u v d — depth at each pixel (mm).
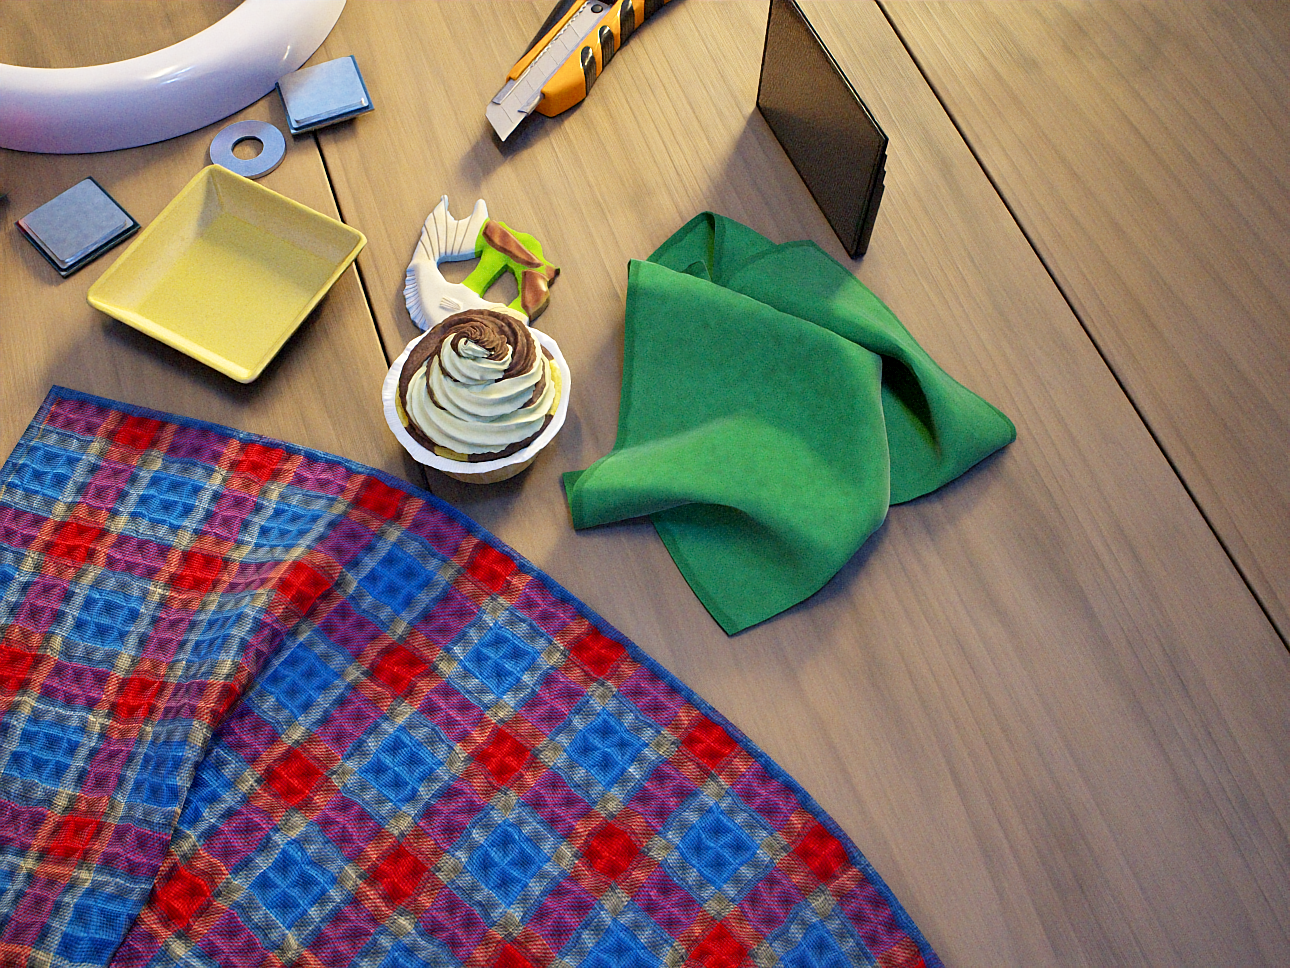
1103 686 460
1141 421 514
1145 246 557
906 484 493
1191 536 490
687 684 457
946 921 420
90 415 503
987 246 555
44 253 540
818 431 486
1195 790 442
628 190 566
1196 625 472
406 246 549
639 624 468
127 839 413
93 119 555
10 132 560
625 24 599
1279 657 467
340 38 608
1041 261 554
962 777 443
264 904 416
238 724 444
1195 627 472
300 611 454
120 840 413
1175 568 483
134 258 522
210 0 618
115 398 510
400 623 463
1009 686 459
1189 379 524
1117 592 478
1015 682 460
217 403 510
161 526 480
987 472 501
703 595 472
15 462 492
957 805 438
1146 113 595
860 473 474
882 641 467
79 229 543
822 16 621
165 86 556
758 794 436
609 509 472
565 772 438
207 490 488
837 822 435
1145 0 631
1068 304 544
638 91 595
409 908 416
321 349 523
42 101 549
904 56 609
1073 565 483
